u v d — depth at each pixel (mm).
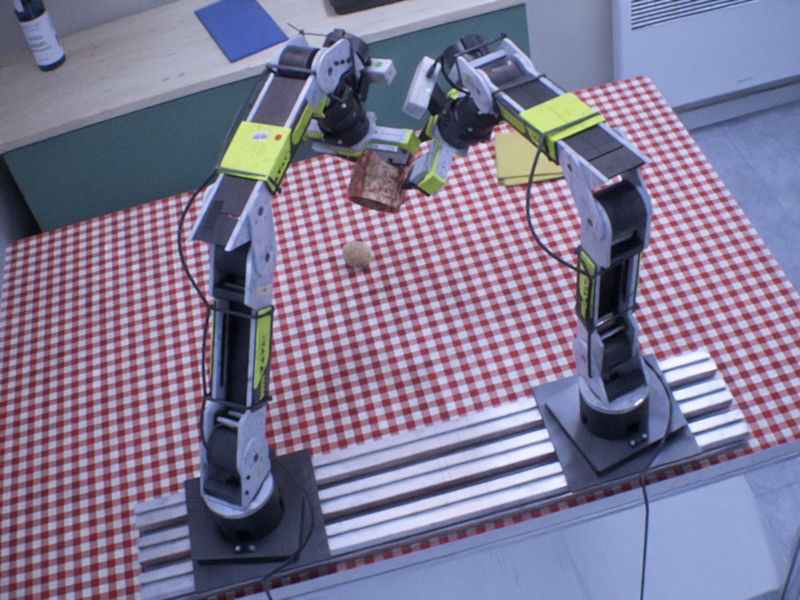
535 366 1574
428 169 1363
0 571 1462
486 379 1572
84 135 2198
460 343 1628
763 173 2974
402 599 1988
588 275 1182
